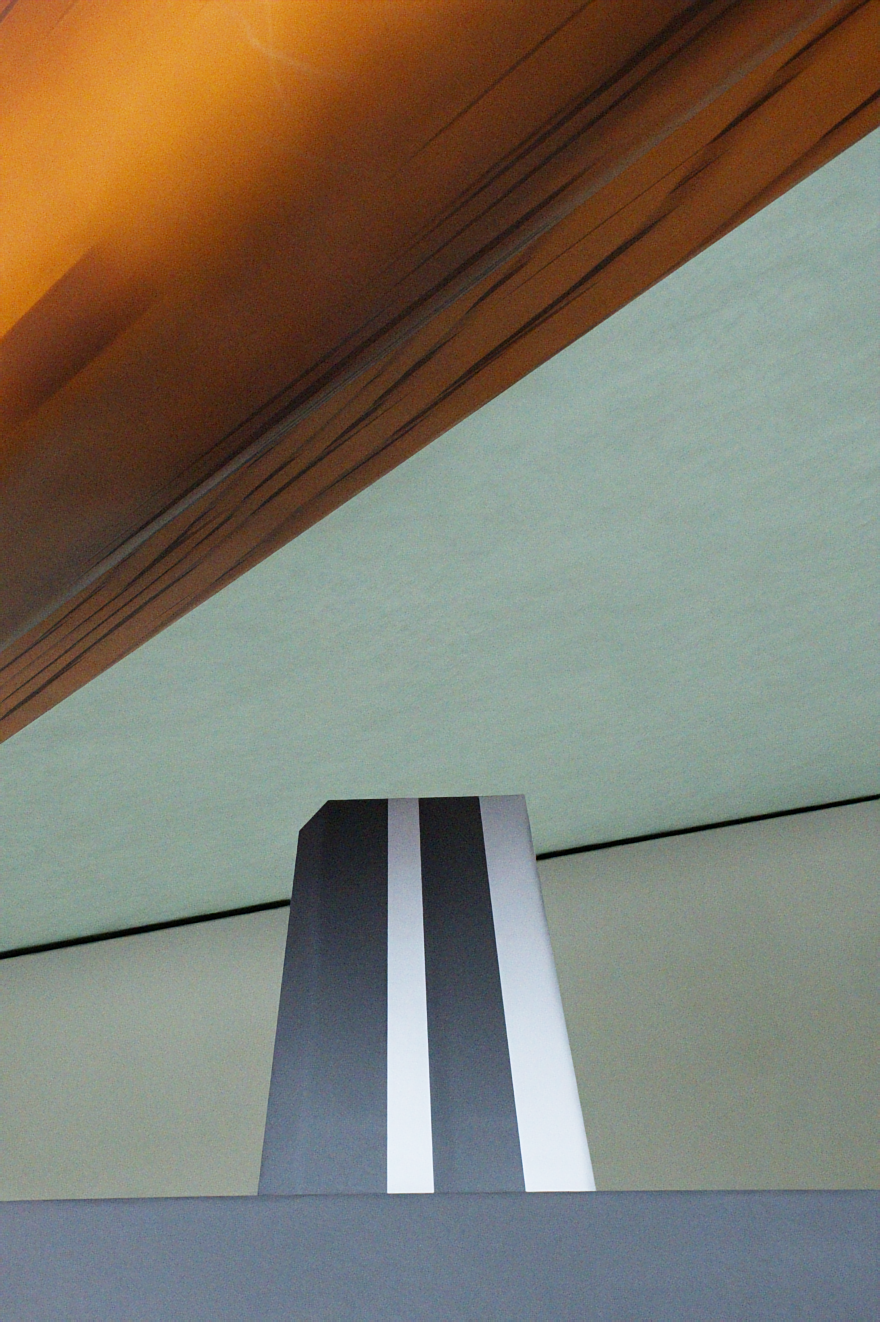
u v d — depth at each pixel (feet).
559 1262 0.212
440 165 0.231
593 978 1.836
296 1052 0.326
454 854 0.396
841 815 2.163
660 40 0.218
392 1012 0.334
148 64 0.231
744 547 0.943
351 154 0.224
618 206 0.431
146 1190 1.468
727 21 0.219
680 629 1.080
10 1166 1.409
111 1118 1.472
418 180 0.232
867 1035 2.048
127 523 0.316
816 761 1.799
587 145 0.237
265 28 0.216
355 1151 0.293
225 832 1.274
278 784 1.171
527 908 0.371
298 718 1.018
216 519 0.551
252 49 0.218
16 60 0.251
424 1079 0.312
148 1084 1.502
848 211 0.586
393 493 0.712
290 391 0.283
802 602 1.105
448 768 1.286
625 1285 0.209
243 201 0.231
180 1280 0.212
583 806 1.643
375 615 0.866
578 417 0.691
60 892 1.308
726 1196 0.221
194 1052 1.538
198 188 0.232
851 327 0.685
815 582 1.065
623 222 0.440
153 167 0.234
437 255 0.254
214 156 0.228
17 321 0.258
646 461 0.765
